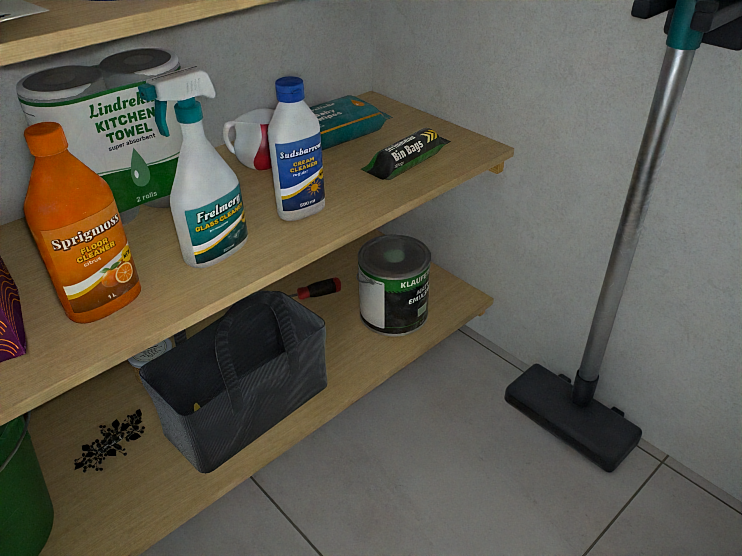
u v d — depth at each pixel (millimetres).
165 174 982
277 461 1227
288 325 1044
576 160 1093
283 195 956
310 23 1220
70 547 955
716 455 1143
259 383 1047
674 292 1062
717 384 1077
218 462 1063
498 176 1244
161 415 1074
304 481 1191
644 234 1057
